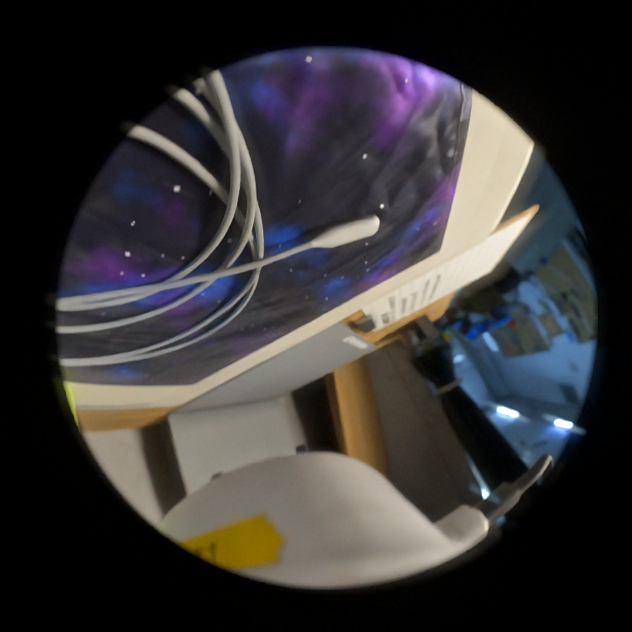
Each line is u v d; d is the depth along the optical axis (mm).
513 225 307
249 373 409
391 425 1787
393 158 102
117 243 82
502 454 1411
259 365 391
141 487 402
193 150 67
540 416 7999
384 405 1837
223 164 76
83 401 181
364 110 77
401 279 243
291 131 75
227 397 505
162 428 525
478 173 136
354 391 1212
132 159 60
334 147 87
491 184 153
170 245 95
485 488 5777
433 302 542
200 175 73
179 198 79
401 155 102
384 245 168
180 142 63
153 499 410
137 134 52
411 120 87
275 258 119
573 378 6320
